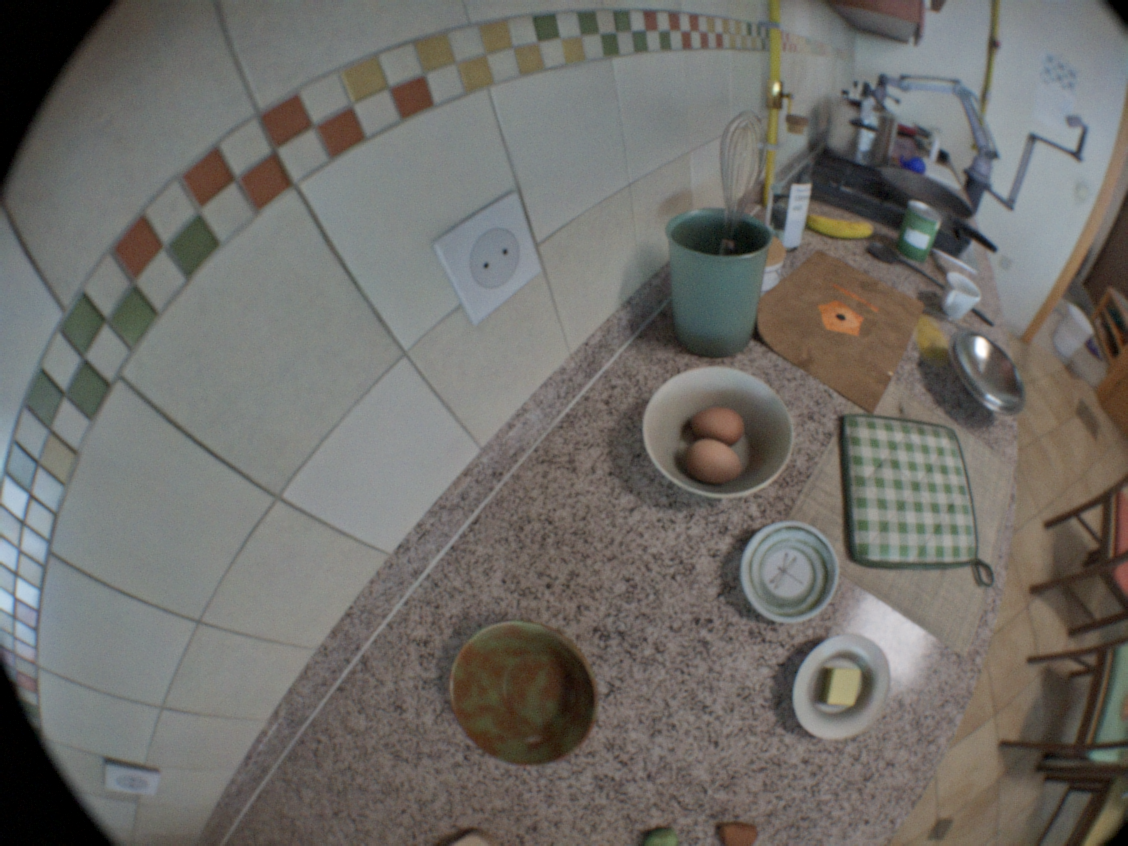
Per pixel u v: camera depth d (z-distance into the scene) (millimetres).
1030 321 1306
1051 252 937
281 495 205
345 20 86
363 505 277
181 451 126
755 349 469
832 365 436
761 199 689
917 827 425
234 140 86
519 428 397
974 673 201
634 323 496
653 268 496
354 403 238
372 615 313
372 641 321
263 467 185
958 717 182
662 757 239
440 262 240
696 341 455
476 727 235
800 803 186
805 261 563
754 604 285
